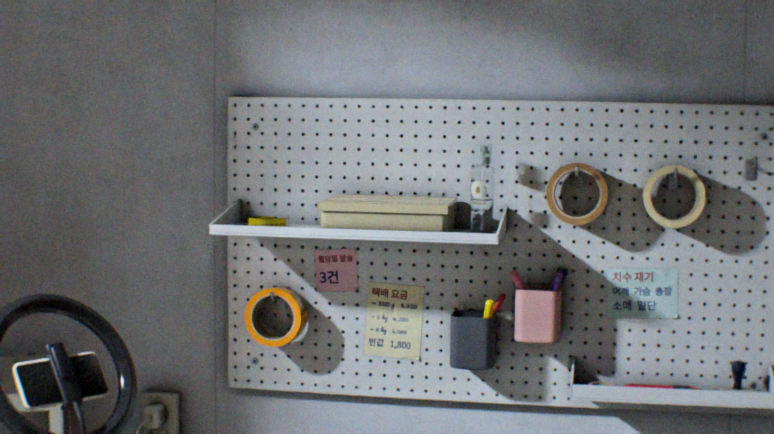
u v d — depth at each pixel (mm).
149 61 2186
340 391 2153
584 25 2036
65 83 2220
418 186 2094
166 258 2213
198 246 2200
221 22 2154
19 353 2181
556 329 2004
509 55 2064
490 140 2063
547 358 2079
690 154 2003
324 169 2122
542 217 2059
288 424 2199
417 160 2090
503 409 2122
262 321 2169
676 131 2004
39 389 1775
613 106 2020
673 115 2002
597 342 2060
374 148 2102
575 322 2064
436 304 2107
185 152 2188
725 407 2029
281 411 2199
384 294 2122
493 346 2033
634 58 2025
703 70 2006
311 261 2142
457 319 2029
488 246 2081
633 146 2019
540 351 2080
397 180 2100
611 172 2030
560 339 2072
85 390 1826
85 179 2230
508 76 2068
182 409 2235
